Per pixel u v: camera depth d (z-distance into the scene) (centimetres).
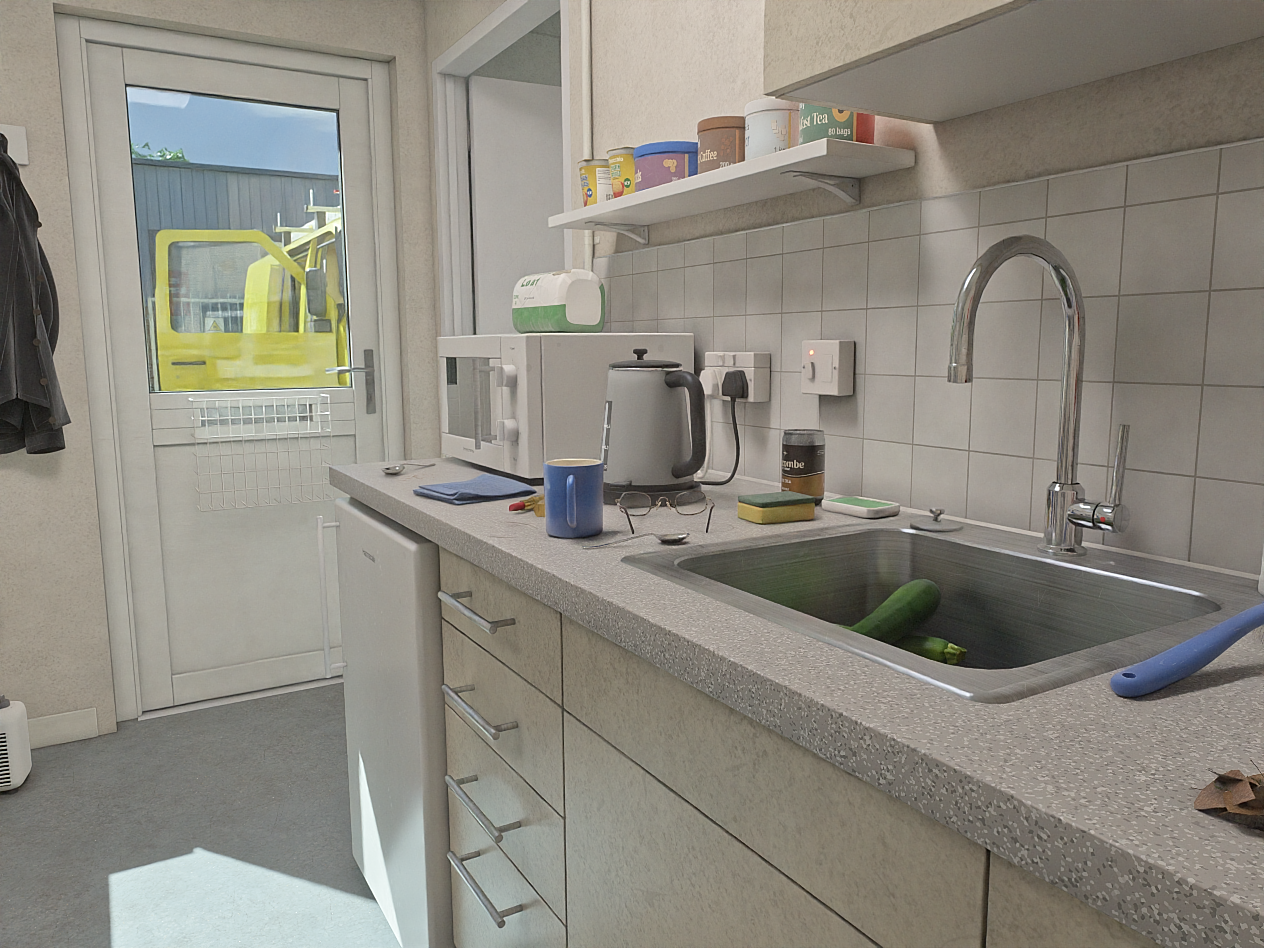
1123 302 105.1
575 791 108.4
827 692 65.2
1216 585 92.1
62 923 185.5
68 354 260.9
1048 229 112.5
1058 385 112.9
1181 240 99.1
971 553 112.4
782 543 114.2
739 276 165.9
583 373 164.2
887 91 110.6
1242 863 43.5
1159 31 89.9
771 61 110.5
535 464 161.5
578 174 217.7
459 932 151.6
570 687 107.4
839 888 69.2
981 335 122.1
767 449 162.7
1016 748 55.9
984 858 57.3
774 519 126.4
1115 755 54.9
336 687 313.2
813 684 66.7
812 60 104.4
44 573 263.9
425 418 316.5
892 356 135.8
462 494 143.2
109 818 226.8
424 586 145.7
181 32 273.0
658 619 82.8
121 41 265.5
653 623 82.1
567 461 123.5
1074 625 100.7
